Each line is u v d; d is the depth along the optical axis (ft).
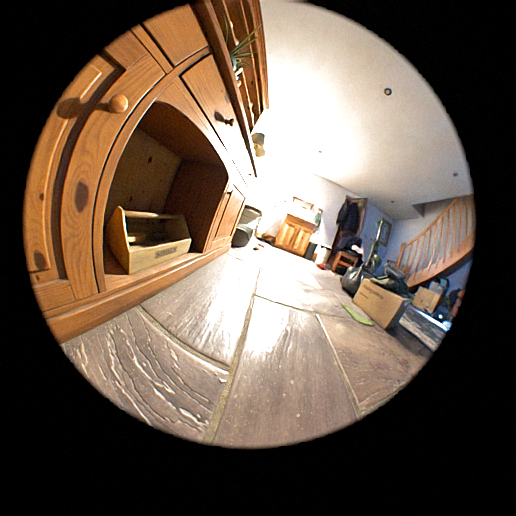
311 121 4.009
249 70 1.686
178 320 0.825
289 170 9.060
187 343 0.625
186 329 0.769
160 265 1.128
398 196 4.223
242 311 1.360
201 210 2.048
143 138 1.145
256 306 1.559
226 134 1.272
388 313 1.020
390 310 1.014
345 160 5.256
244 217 9.620
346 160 5.202
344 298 2.469
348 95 1.800
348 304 2.105
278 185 9.201
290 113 4.079
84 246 0.259
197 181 2.089
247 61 1.378
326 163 6.606
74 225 0.191
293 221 7.615
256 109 3.338
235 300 1.554
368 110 1.796
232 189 2.365
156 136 1.229
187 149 1.584
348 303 2.163
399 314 0.835
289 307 1.741
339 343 0.859
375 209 7.380
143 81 0.201
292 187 8.994
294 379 0.435
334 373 0.409
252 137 3.102
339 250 5.959
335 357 0.635
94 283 0.305
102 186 0.327
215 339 0.792
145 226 1.419
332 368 0.482
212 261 2.580
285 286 2.571
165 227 1.848
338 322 1.366
